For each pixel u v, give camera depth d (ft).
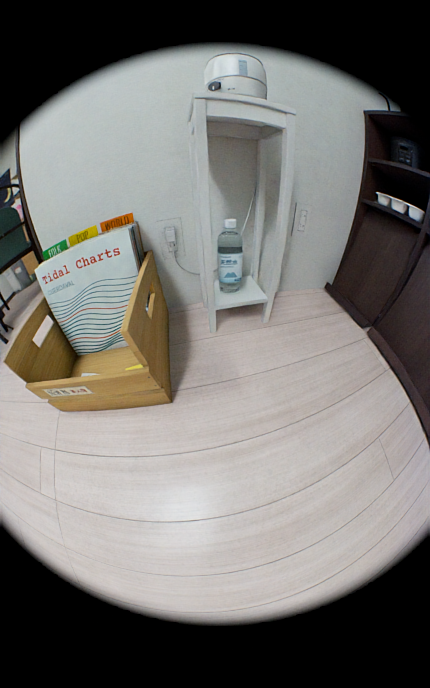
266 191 1.177
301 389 1.206
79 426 0.958
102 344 1.422
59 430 0.887
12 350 0.575
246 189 1.147
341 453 0.808
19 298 3.133
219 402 1.175
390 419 0.865
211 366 1.393
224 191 1.138
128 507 0.604
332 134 0.610
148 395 1.004
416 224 0.610
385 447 0.718
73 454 0.781
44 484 0.484
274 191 1.181
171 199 1.100
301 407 1.104
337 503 0.553
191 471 0.836
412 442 0.625
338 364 1.334
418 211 0.503
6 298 3.084
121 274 1.109
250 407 1.139
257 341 1.565
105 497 0.615
